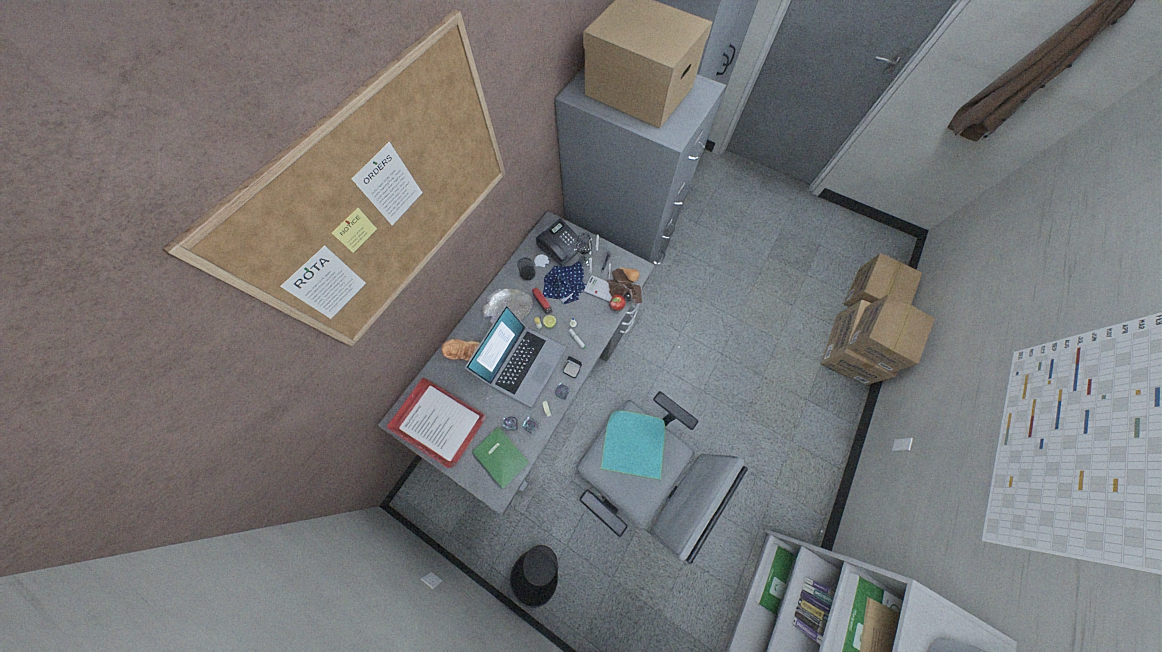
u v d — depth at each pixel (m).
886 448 2.033
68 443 0.743
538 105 1.566
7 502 0.707
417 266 1.365
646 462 1.847
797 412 2.395
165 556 1.015
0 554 0.736
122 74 0.578
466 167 1.342
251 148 0.766
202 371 0.899
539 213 2.071
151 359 0.795
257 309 0.942
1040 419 1.380
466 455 1.620
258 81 0.724
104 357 0.725
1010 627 1.151
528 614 1.986
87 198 0.608
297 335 1.082
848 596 1.402
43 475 0.734
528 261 1.996
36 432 0.694
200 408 0.939
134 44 0.574
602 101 1.614
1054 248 1.708
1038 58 1.745
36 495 0.740
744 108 2.881
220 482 1.099
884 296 2.235
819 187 2.996
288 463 1.307
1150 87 1.687
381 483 1.997
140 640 0.798
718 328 2.621
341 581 1.345
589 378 2.487
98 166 0.601
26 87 0.513
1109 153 1.703
